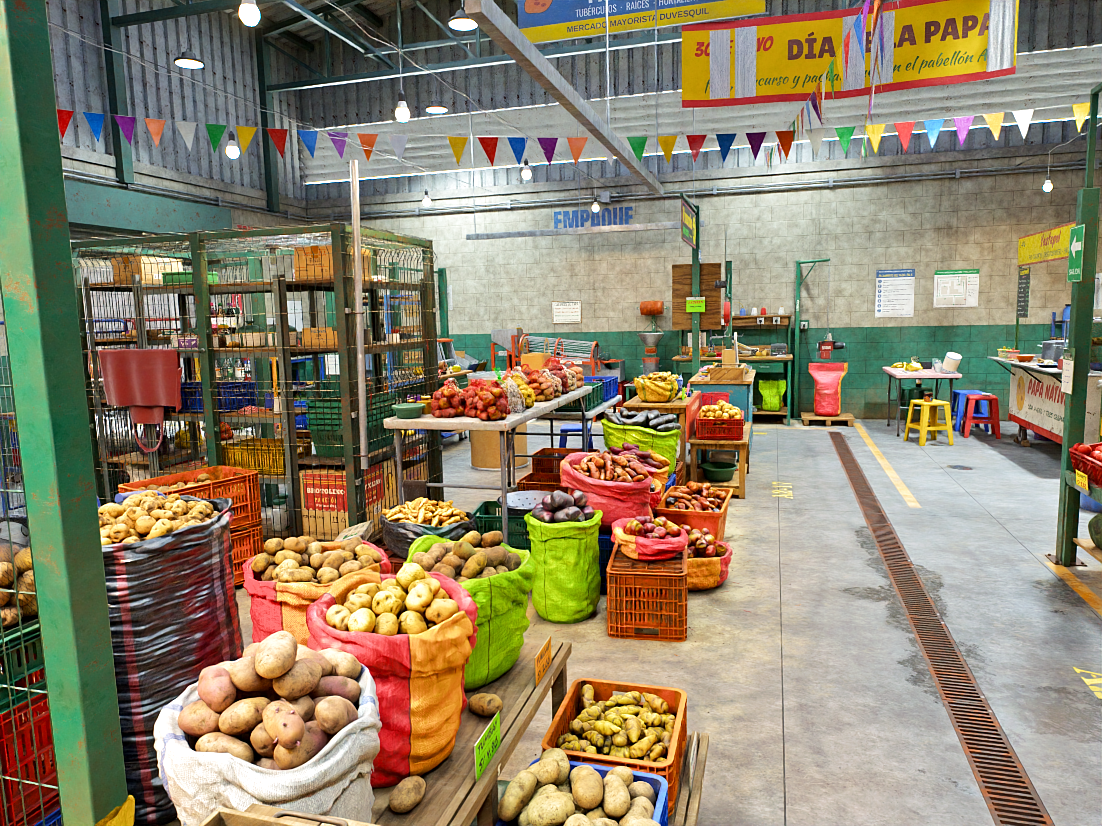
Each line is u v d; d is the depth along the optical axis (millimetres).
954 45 5966
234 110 10265
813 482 6312
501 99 10708
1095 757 2416
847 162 9439
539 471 6208
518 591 2092
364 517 4477
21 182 1257
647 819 1597
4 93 1244
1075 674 2956
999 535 4747
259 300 5746
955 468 6713
